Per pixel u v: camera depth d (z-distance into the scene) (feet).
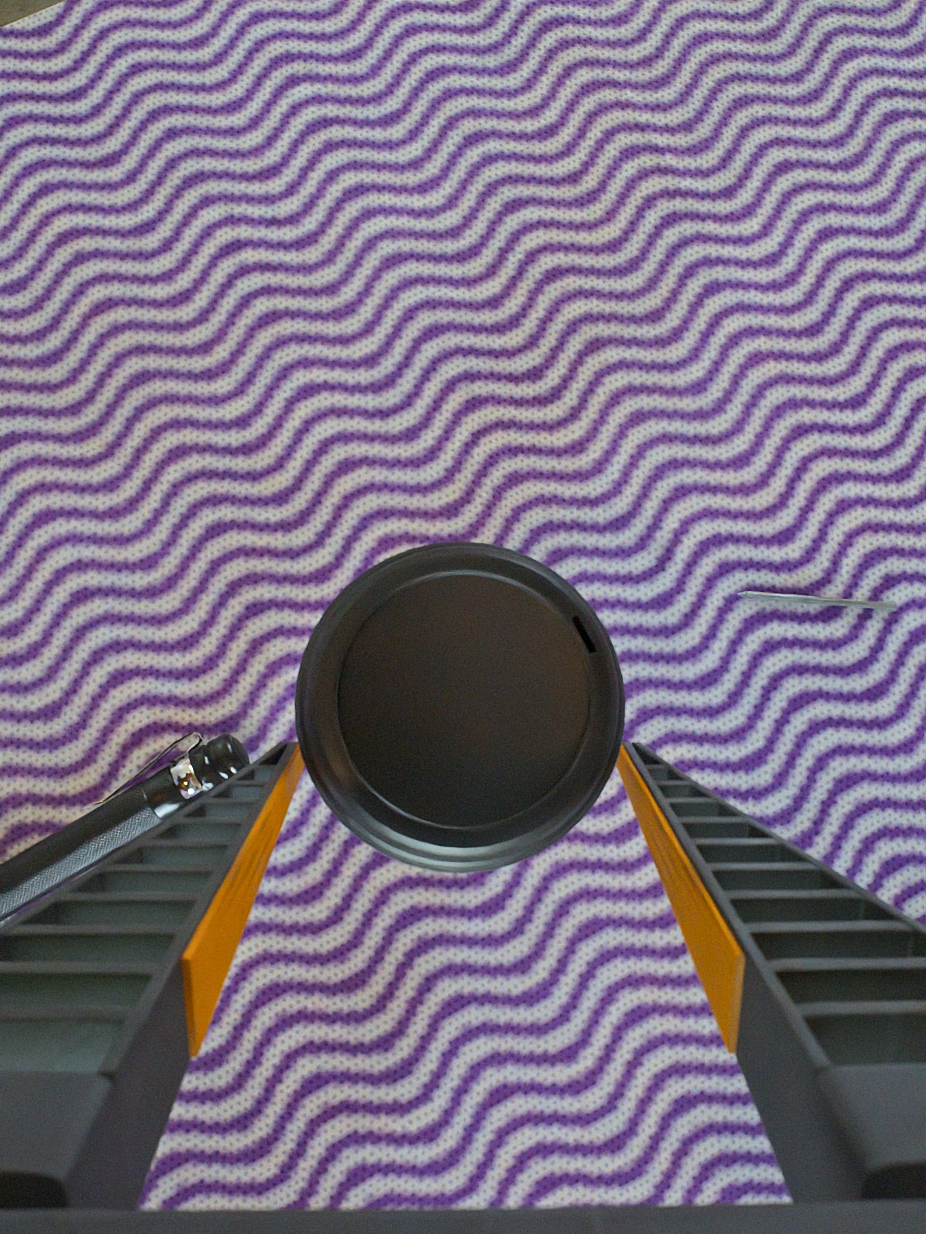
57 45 0.995
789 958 0.377
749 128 1.012
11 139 0.975
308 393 0.943
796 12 1.039
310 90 0.998
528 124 1.002
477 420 0.945
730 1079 0.853
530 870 0.876
